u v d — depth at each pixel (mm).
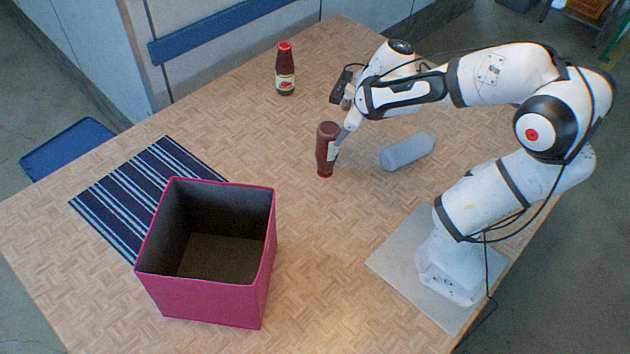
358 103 1001
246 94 1718
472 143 1606
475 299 1200
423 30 3167
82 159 1473
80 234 1292
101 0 1492
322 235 1330
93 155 1487
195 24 1664
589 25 3229
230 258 1254
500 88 769
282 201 1403
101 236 1291
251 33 1933
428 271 1219
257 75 1795
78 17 1830
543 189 800
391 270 1255
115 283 1201
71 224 1312
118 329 1122
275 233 1176
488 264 1281
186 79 1818
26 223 1306
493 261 1288
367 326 1159
